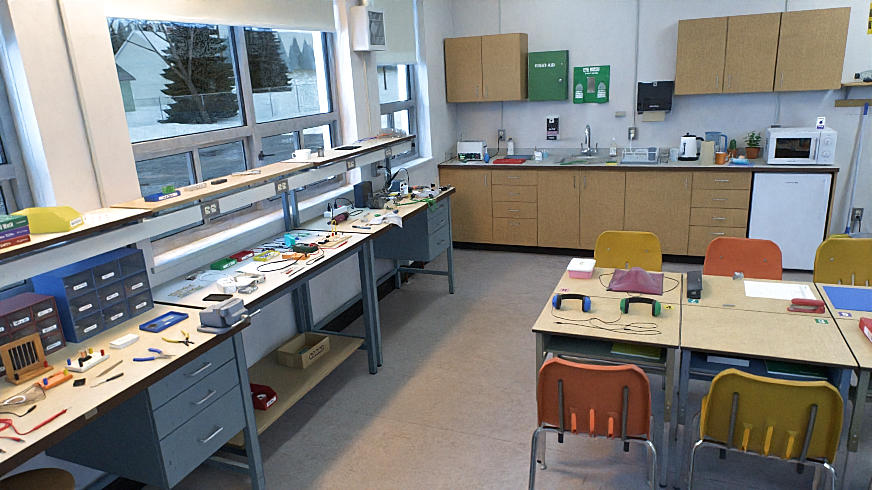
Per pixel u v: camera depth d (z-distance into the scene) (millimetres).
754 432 2038
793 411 1933
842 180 5195
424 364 3814
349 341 3692
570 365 2064
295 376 3296
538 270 5436
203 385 2241
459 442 2997
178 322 2360
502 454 2886
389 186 4688
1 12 2159
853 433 2236
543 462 2754
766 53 4878
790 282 2949
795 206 4854
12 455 1553
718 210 5097
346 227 3686
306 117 4069
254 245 3401
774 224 4951
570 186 5523
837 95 5035
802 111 5163
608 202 5432
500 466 2800
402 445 2999
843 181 5194
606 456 2828
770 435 2213
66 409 1745
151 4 2801
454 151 6363
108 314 2470
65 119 2356
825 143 4707
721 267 3410
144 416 2050
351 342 3676
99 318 2313
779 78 4892
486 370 3694
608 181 5379
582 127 5905
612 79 5674
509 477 2721
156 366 2000
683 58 5117
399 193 4508
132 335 2218
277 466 2892
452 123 6259
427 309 4691
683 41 5081
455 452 2921
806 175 4763
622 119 5741
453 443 2992
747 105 5308
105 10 2584
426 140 5770
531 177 5640
